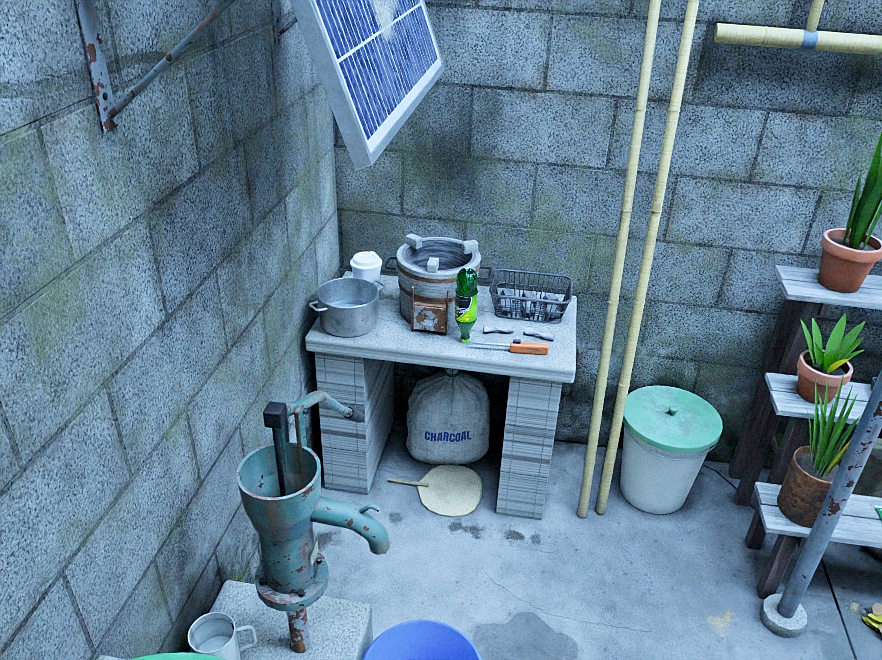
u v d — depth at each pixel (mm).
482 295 2307
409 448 2515
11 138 880
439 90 2059
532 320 2178
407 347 2036
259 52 1579
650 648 1936
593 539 2258
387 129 1164
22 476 971
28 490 986
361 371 2118
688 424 2231
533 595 2071
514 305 2246
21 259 923
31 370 966
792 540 1947
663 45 1901
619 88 1976
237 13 1450
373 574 2115
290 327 1997
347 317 2025
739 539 2276
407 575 2116
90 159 1040
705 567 2176
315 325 2119
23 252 925
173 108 1251
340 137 2182
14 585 978
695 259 2200
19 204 908
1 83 853
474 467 2519
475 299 1978
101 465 1157
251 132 1588
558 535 2267
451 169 2177
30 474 987
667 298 2284
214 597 1677
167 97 1227
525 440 2153
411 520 2300
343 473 2351
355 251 2380
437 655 1717
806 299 1970
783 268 2102
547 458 2176
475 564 2159
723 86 1929
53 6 924
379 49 1202
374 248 2362
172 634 1479
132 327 1203
